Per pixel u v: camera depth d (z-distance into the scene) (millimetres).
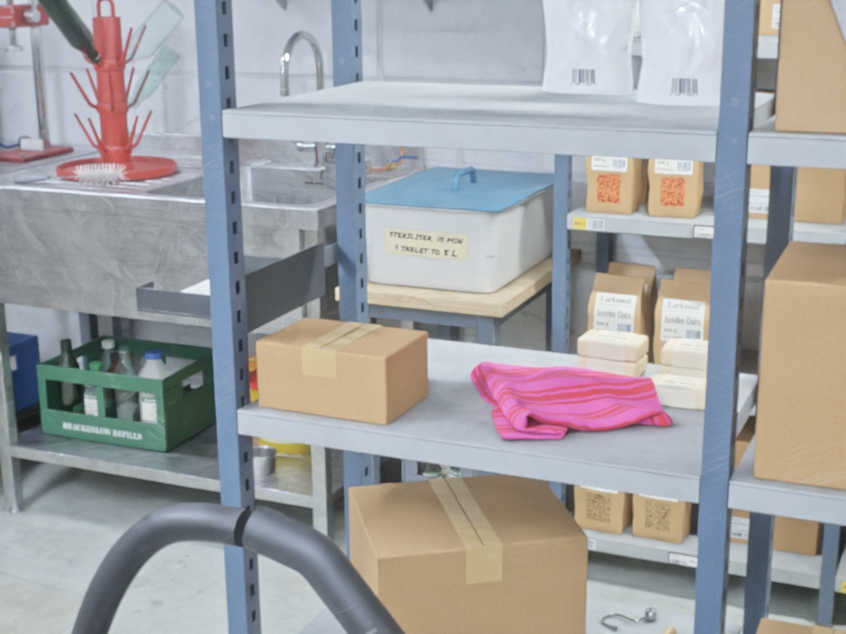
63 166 3495
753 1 1313
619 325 2974
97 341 3755
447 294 2913
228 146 1612
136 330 3976
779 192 1697
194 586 3147
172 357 3948
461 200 2928
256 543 1052
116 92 3393
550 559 1729
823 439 1414
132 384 3420
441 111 1555
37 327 4126
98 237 3196
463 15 3319
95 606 1137
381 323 3634
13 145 3865
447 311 2887
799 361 1403
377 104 1634
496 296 2892
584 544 1733
